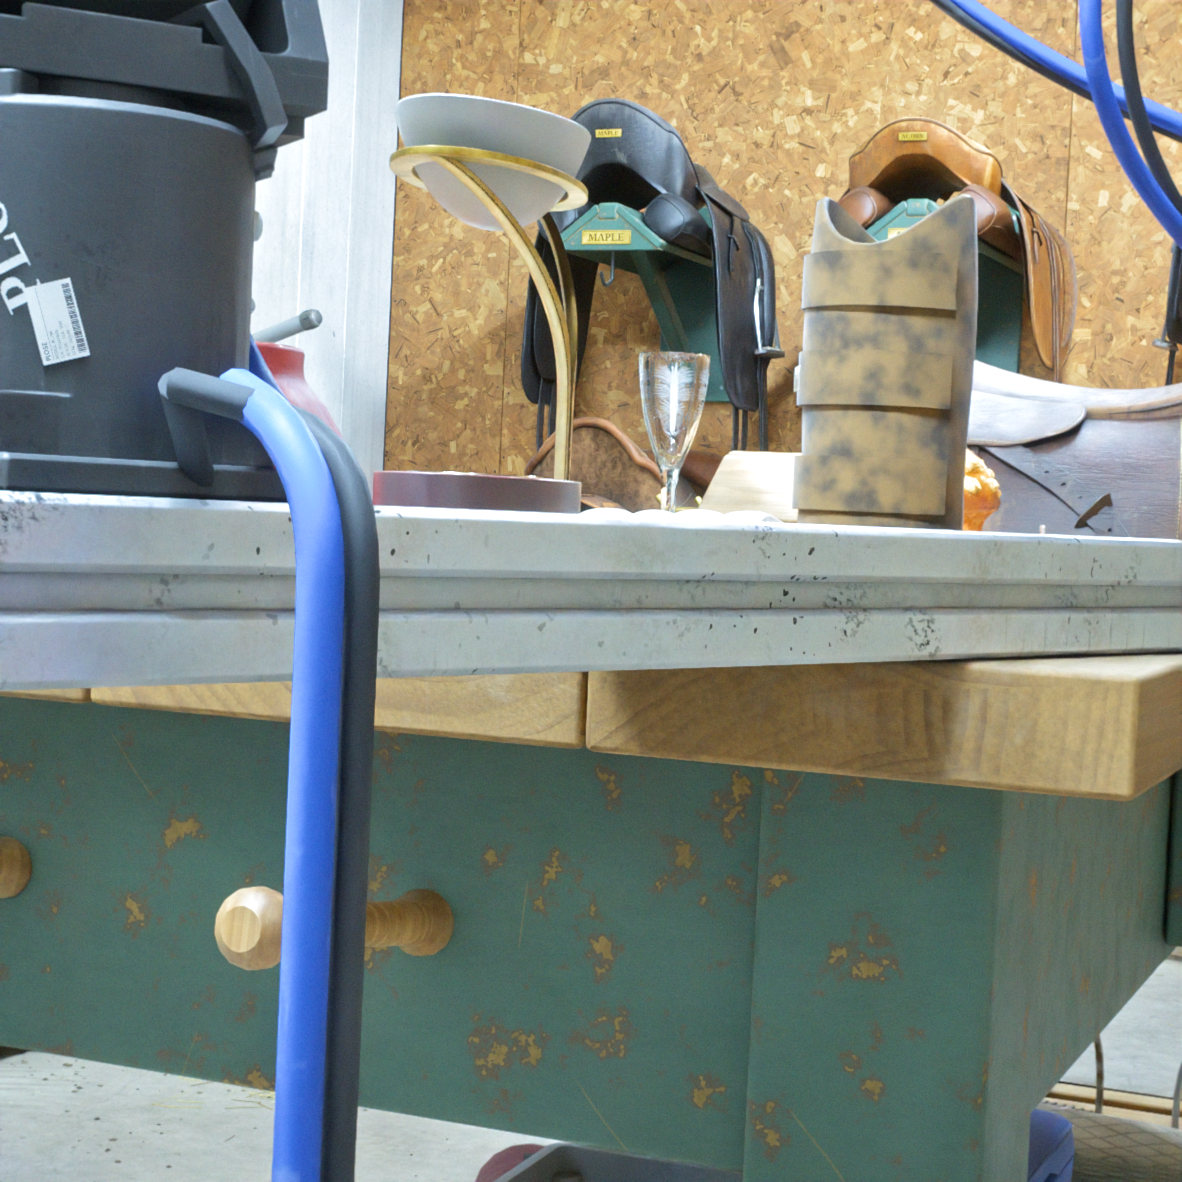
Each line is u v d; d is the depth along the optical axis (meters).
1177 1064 3.439
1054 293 4.064
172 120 0.361
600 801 0.636
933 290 1.193
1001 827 0.583
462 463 4.859
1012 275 4.350
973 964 0.583
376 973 0.666
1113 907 0.820
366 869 0.329
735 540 0.451
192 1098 2.987
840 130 4.508
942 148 3.841
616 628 0.426
